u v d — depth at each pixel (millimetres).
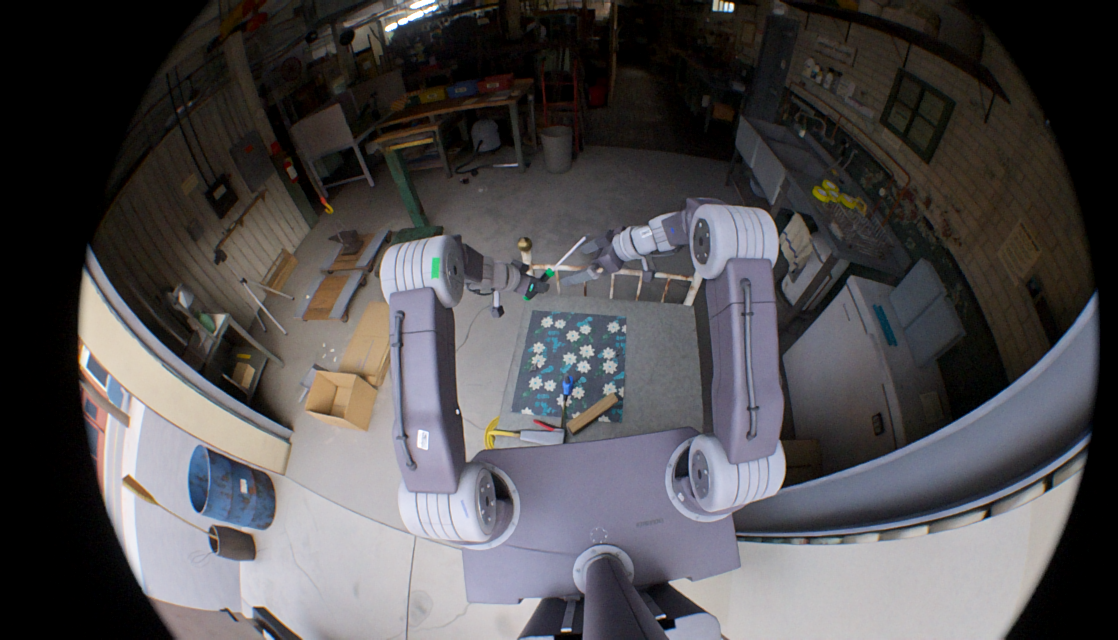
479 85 2506
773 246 307
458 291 368
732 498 322
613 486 459
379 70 6484
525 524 426
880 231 1409
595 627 134
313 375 1823
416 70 4757
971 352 719
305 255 2583
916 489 195
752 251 309
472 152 3458
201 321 1005
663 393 960
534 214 2669
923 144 832
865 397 1050
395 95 3173
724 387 338
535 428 903
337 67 4711
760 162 2088
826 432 1307
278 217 2240
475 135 3076
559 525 427
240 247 1775
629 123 3904
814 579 277
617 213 2672
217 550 688
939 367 952
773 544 411
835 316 1328
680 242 468
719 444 346
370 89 2976
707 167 3232
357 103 3125
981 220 561
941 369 934
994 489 76
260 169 1693
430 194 2954
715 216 306
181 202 807
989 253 550
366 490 1450
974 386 679
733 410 313
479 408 1755
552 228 2560
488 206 2762
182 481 1026
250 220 1830
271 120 2399
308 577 1064
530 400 946
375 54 5888
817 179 1693
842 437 1170
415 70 4751
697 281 1063
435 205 2828
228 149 1182
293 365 1865
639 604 168
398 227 2672
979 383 647
